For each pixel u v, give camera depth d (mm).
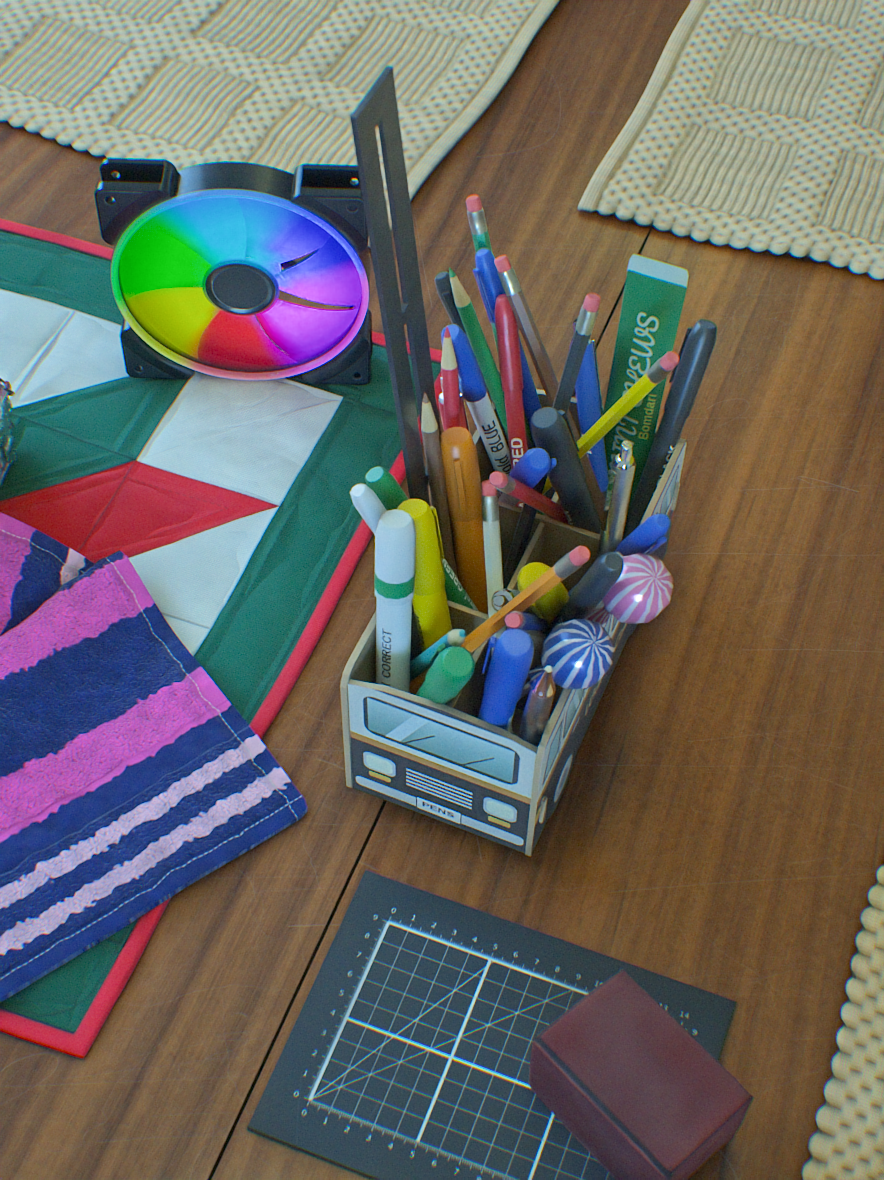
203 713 867
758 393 1011
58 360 1014
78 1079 763
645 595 737
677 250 1081
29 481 961
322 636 905
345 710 784
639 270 793
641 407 839
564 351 1028
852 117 1152
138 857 819
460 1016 779
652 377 758
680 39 1196
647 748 867
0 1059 767
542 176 1121
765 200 1104
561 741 786
